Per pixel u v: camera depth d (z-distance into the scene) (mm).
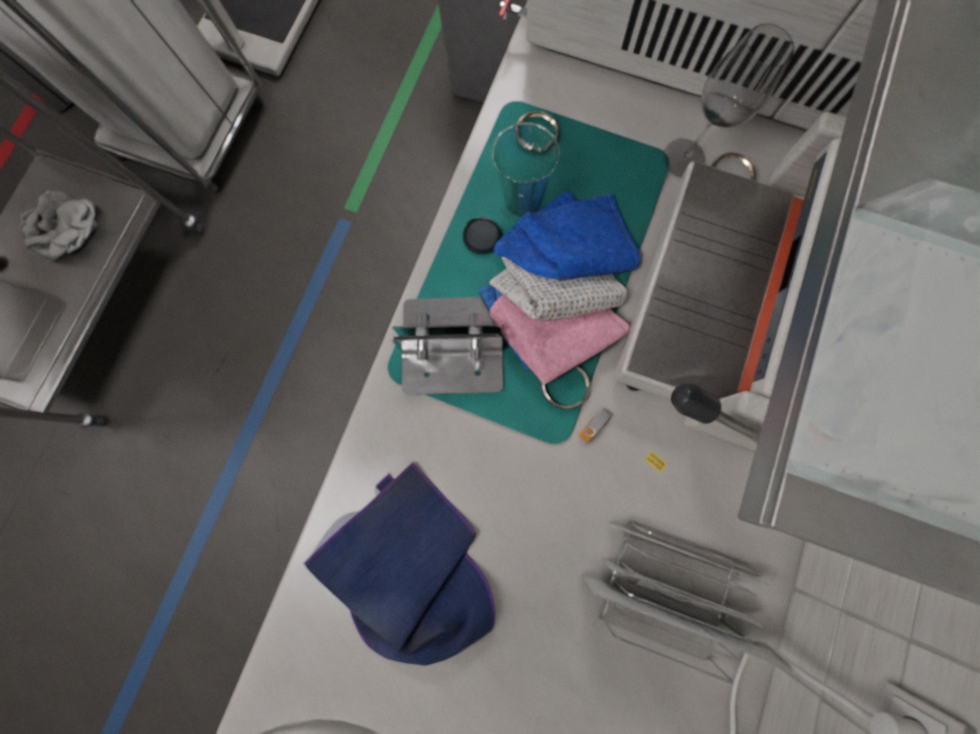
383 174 1787
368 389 732
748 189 706
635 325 682
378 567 667
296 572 686
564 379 729
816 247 313
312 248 1737
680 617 626
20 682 1487
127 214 1504
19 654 1501
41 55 1330
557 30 776
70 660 1497
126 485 1591
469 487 706
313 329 1683
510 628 671
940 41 304
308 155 1803
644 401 727
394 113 1832
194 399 1641
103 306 1465
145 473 1598
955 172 288
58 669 1493
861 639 535
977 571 248
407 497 700
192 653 1499
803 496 255
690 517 696
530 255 727
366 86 1854
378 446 717
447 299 749
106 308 1701
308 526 697
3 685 1486
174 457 1607
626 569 668
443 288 756
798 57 680
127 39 1298
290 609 677
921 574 248
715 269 684
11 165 1803
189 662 1494
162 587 1534
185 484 1591
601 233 741
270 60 1814
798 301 311
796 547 688
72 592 1533
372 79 1859
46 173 1531
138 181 1425
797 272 563
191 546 1555
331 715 653
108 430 1624
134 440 1618
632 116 813
